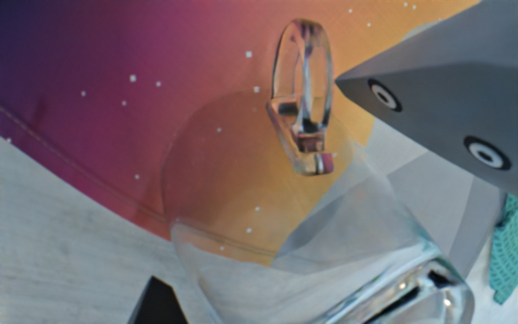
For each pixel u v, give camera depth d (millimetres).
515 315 346
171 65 55
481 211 208
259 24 78
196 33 61
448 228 175
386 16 122
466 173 185
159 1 50
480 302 236
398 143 134
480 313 241
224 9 68
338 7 102
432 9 144
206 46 64
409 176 142
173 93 55
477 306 232
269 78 83
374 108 58
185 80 59
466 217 191
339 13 103
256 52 78
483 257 226
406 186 141
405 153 139
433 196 159
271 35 82
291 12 87
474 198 197
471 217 197
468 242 198
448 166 168
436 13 147
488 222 220
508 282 237
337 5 102
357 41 111
